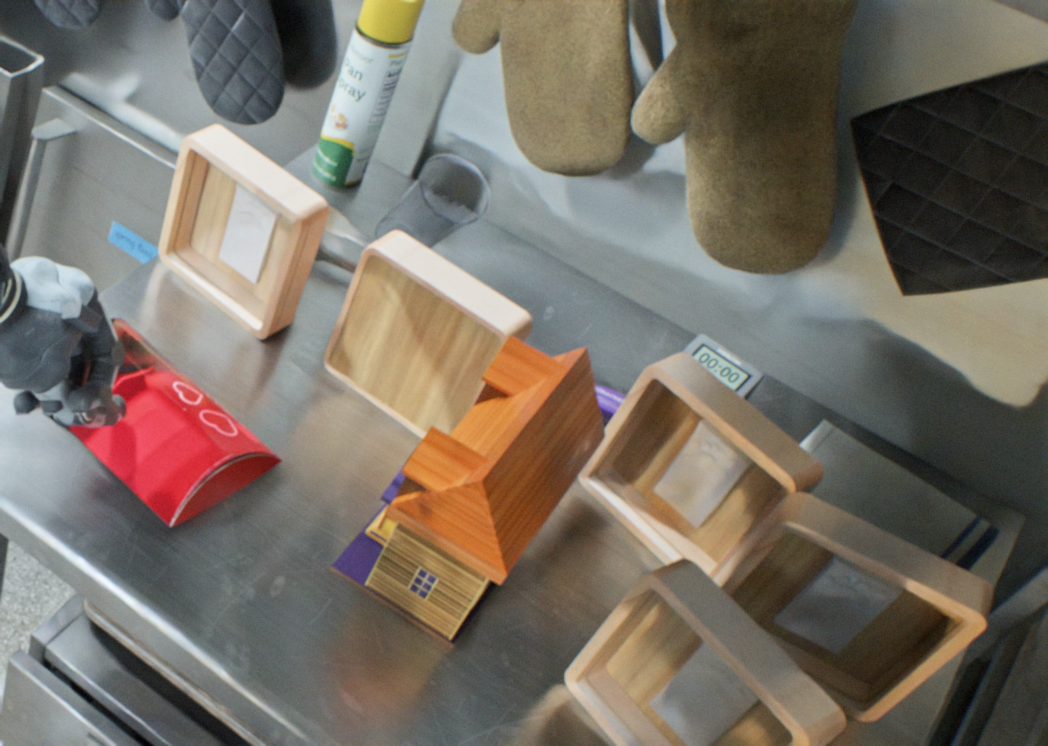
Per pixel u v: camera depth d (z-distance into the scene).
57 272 1.088
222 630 1.123
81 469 1.226
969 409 1.347
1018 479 1.353
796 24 1.190
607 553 1.234
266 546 1.190
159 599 1.137
